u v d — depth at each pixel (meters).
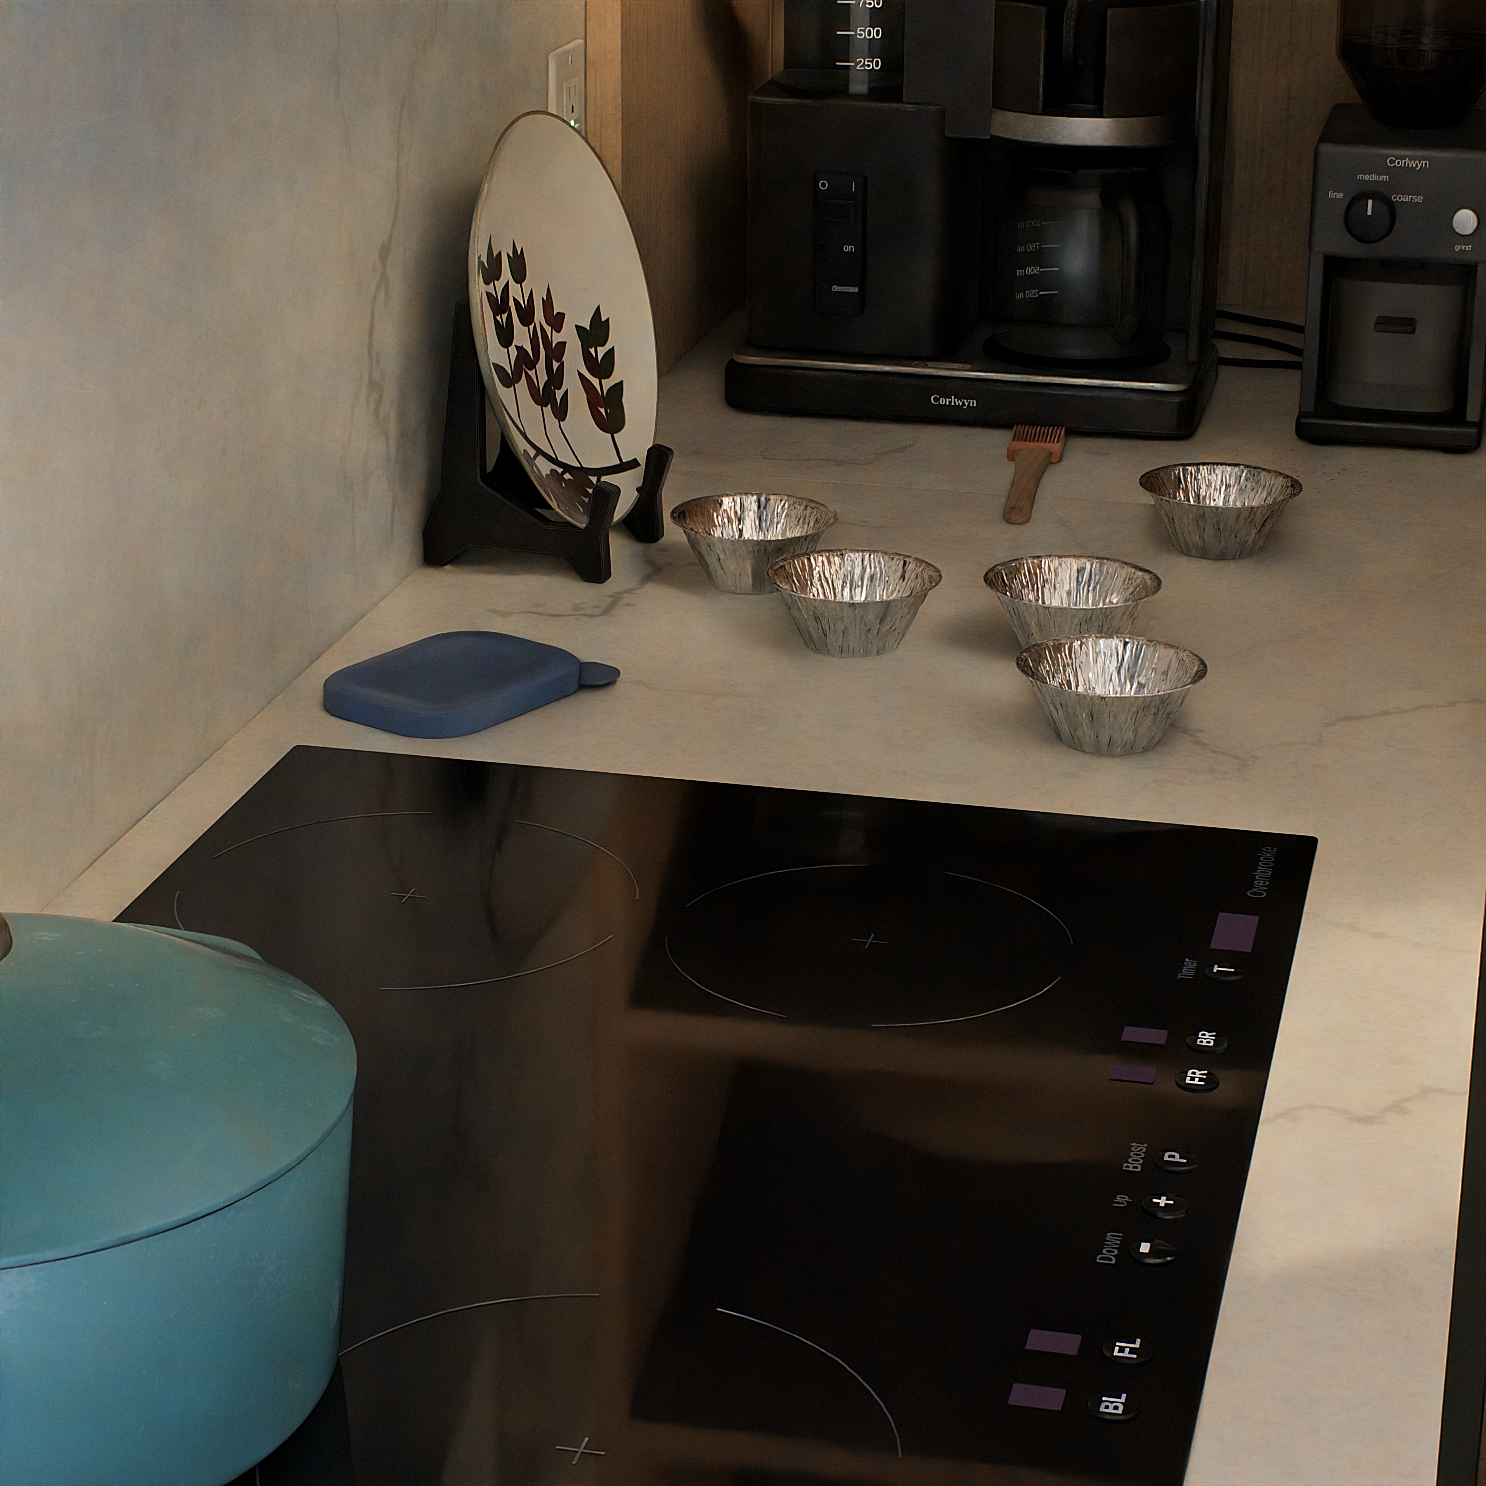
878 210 2.378
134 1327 1.058
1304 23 2.677
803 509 2.075
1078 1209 1.304
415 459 2.060
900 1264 1.263
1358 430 2.344
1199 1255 1.271
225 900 1.580
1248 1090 1.402
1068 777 1.751
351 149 1.903
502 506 2.054
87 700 1.612
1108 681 1.832
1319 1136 1.373
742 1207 1.303
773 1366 1.194
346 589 1.958
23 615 1.534
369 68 1.920
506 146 2.009
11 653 1.525
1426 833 1.683
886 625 1.912
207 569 1.746
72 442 1.570
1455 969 1.528
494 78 2.149
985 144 2.476
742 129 2.708
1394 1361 1.208
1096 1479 1.128
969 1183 1.323
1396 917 1.583
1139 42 2.289
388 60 1.950
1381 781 1.750
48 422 1.542
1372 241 2.295
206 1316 1.076
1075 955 1.529
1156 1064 1.425
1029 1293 1.243
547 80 2.263
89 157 1.561
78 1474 1.068
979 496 2.235
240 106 1.736
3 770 1.527
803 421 2.410
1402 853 1.658
